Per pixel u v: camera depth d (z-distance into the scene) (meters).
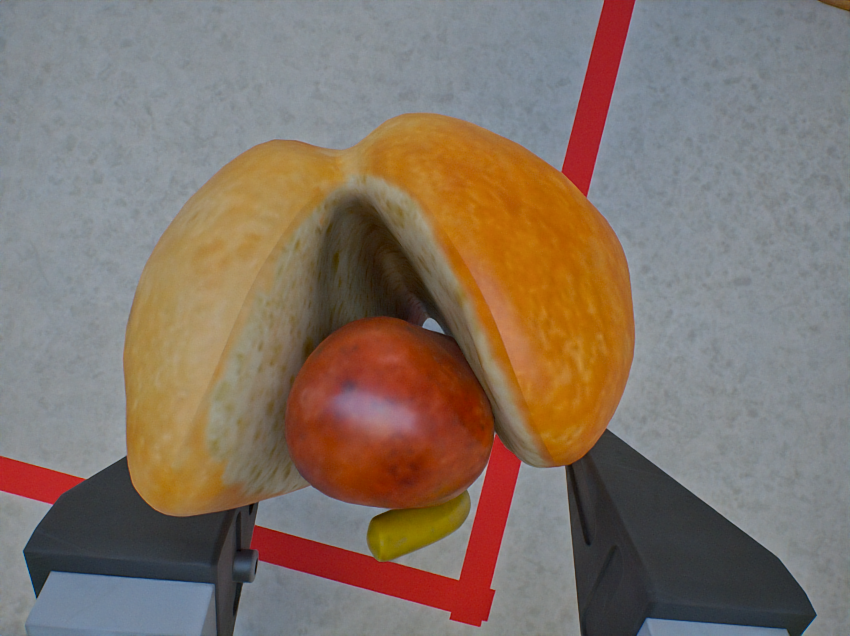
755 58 0.370
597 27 0.367
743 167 0.367
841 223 0.367
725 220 0.365
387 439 0.065
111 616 0.094
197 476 0.068
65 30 0.356
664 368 0.360
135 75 0.357
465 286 0.065
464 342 0.075
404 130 0.074
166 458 0.066
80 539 0.098
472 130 0.075
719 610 0.105
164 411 0.066
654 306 0.361
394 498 0.067
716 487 0.358
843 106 0.370
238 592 0.127
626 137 0.365
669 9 0.369
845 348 0.364
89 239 0.351
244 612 0.345
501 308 0.064
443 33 0.364
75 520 0.101
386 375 0.066
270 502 0.348
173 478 0.067
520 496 0.353
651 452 0.357
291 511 0.349
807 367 0.363
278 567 0.347
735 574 0.111
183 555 0.099
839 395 0.362
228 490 0.072
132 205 0.353
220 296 0.067
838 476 0.360
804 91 0.370
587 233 0.072
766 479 0.359
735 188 0.366
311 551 0.348
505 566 0.351
